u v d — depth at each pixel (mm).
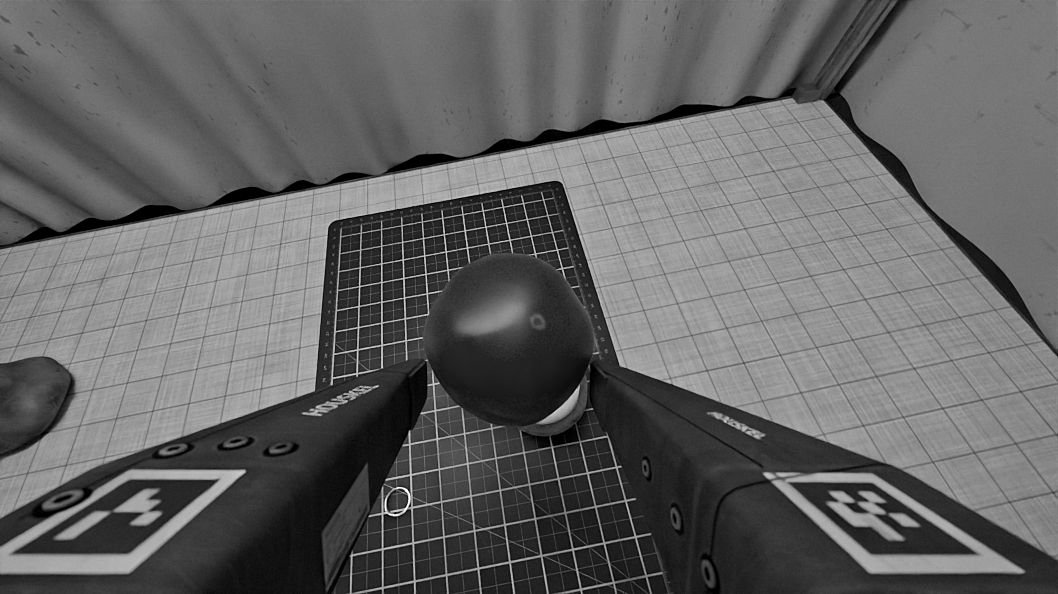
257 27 344
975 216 383
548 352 111
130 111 388
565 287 123
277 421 77
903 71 419
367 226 457
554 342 112
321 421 78
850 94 497
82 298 439
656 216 437
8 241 485
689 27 417
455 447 332
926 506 53
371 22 365
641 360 360
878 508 52
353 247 443
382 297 409
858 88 485
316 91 399
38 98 352
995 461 302
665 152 483
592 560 288
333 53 368
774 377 344
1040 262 348
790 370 346
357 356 379
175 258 458
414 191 482
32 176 425
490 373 108
